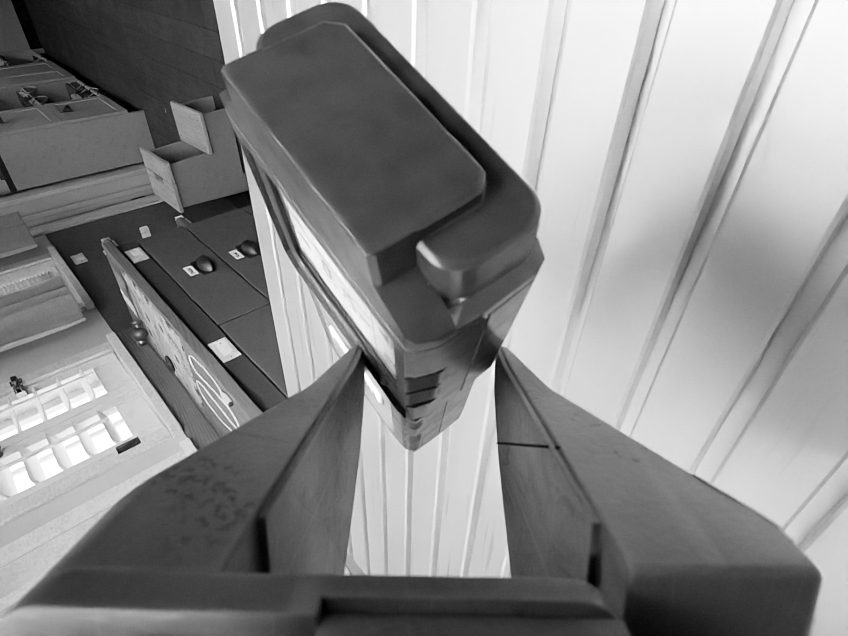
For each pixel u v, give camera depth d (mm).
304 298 524
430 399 109
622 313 241
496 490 389
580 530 67
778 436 209
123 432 1650
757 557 56
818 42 152
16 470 1521
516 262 77
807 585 55
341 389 103
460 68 254
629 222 220
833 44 150
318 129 74
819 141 161
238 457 76
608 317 248
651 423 255
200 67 2587
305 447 80
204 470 73
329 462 95
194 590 51
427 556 546
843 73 151
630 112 209
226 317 1418
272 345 1327
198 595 51
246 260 1652
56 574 54
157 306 1421
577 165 228
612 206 236
